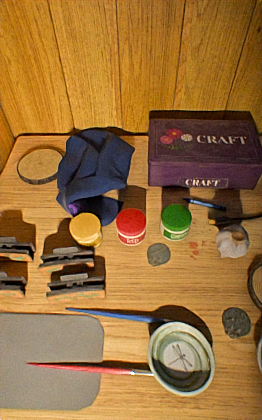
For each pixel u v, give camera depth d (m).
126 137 0.737
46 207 0.594
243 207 0.578
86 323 0.438
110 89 0.673
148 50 0.599
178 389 0.358
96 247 0.528
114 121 0.745
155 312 0.448
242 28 0.559
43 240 0.541
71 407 0.371
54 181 0.642
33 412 0.370
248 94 0.669
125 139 0.732
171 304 0.456
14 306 0.461
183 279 0.482
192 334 0.413
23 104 0.714
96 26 0.566
